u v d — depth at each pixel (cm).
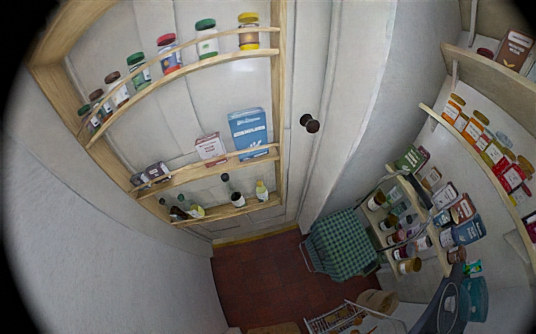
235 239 103.8
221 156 30.2
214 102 25.9
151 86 9.4
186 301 33.2
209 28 8.8
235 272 84.0
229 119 24.8
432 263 26.1
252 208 59.6
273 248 100.8
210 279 71.7
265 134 32.5
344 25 11.6
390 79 15.0
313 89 30.9
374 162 43.0
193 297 40.9
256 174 52.3
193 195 49.3
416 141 43.7
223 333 35.7
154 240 35.2
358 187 58.6
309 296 72.5
